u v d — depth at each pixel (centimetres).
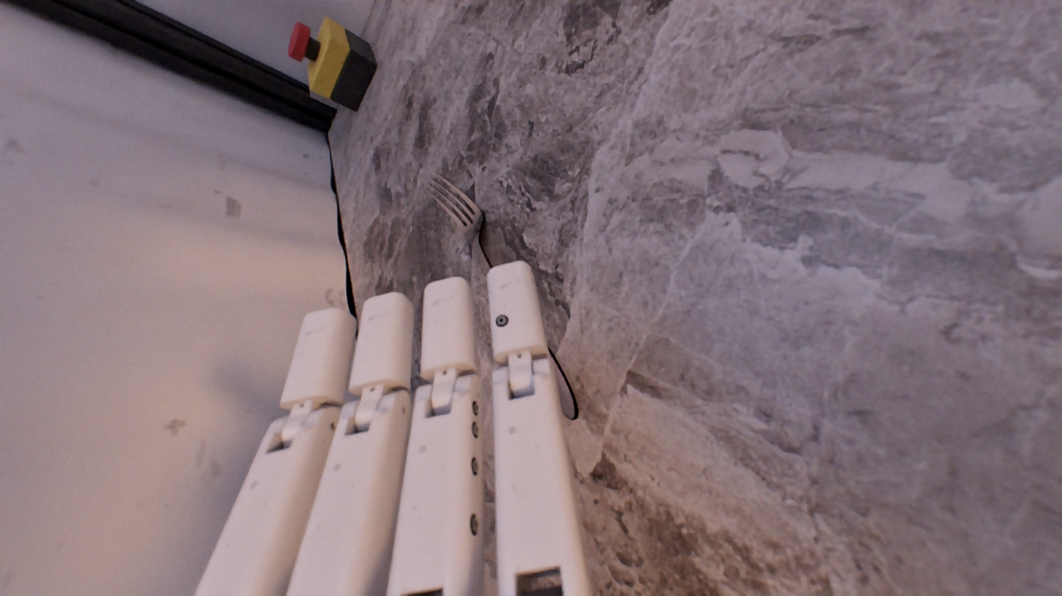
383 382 9.1
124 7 37.3
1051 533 7.7
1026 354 8.3
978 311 8.9
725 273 12.9
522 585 6.0
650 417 14.0
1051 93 8.6
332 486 7.3
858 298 10.4
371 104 42.3
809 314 11.1
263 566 6.7
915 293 9.6
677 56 15.6
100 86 34.8
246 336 28.5
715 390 12.6
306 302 34.8
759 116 12.9
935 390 9.1
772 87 12.8
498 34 25.7
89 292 24.4
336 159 48.7
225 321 28.4
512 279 9.9
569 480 6.6
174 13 41.6
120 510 19.2
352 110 45.3
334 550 6.5
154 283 27.5
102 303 24.3
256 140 43.9
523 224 20.8
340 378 9.9
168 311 26.5
